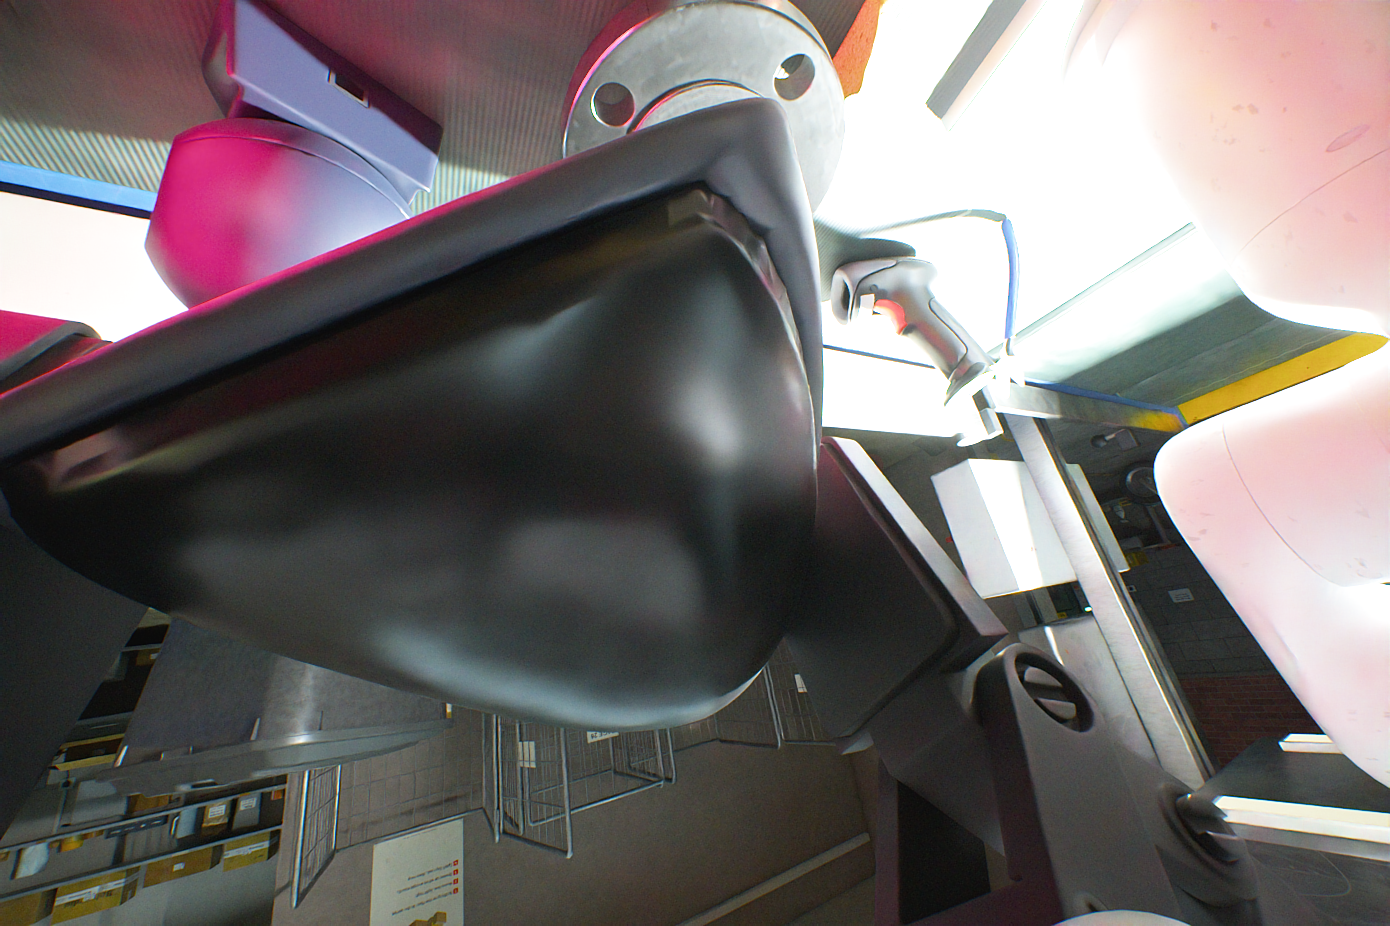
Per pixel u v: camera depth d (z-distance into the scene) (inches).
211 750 47.96
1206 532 9.43
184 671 54.04
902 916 2.07
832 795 152.33
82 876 147.41
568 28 9.67
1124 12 10.36
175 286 7.68
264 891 168.70
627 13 8.04
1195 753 24.80
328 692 52.89
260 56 8.09
